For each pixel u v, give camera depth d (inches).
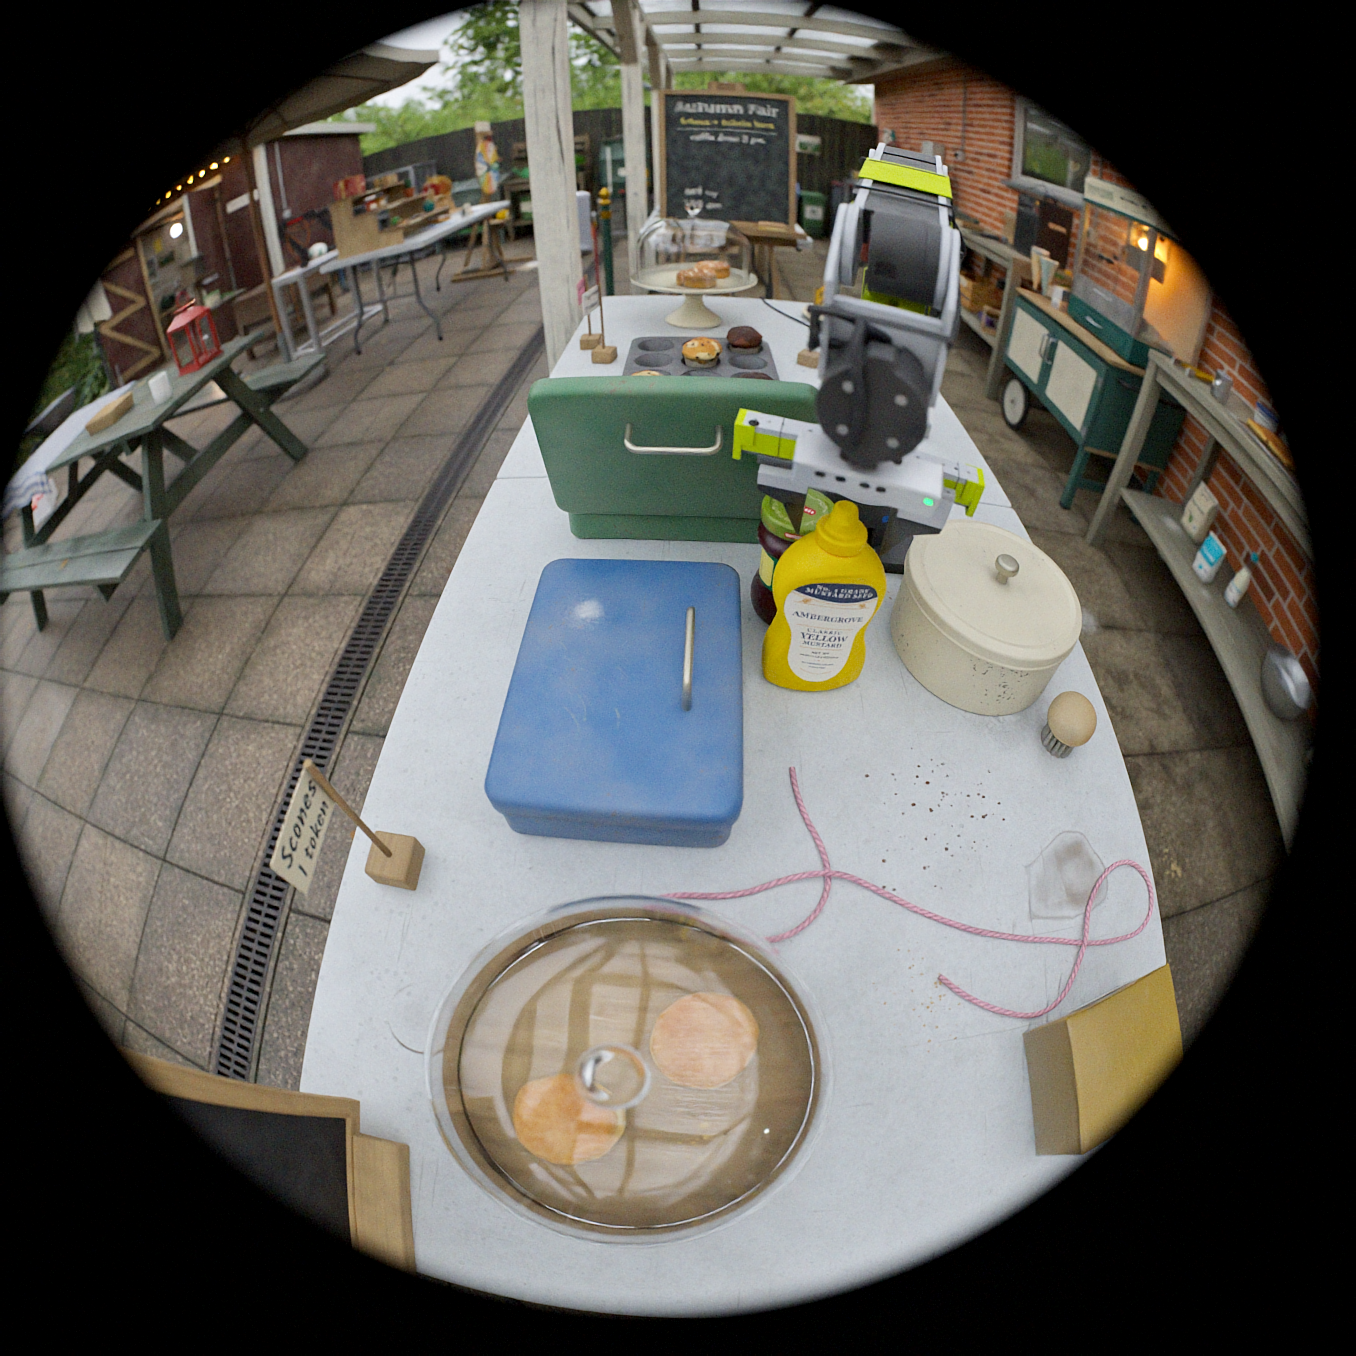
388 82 89.03
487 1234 9.74
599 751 17.52
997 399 105.97
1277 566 44.62
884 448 11.89
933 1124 11.57
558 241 48.98
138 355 175.16
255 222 86.15
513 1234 9.83
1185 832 43.01
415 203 121.76
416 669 23.25
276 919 42.53
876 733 20.74
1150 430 64.35
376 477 87.66
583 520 27.18
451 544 74.83
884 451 11.95
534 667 19.63
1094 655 59.82
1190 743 50.09
